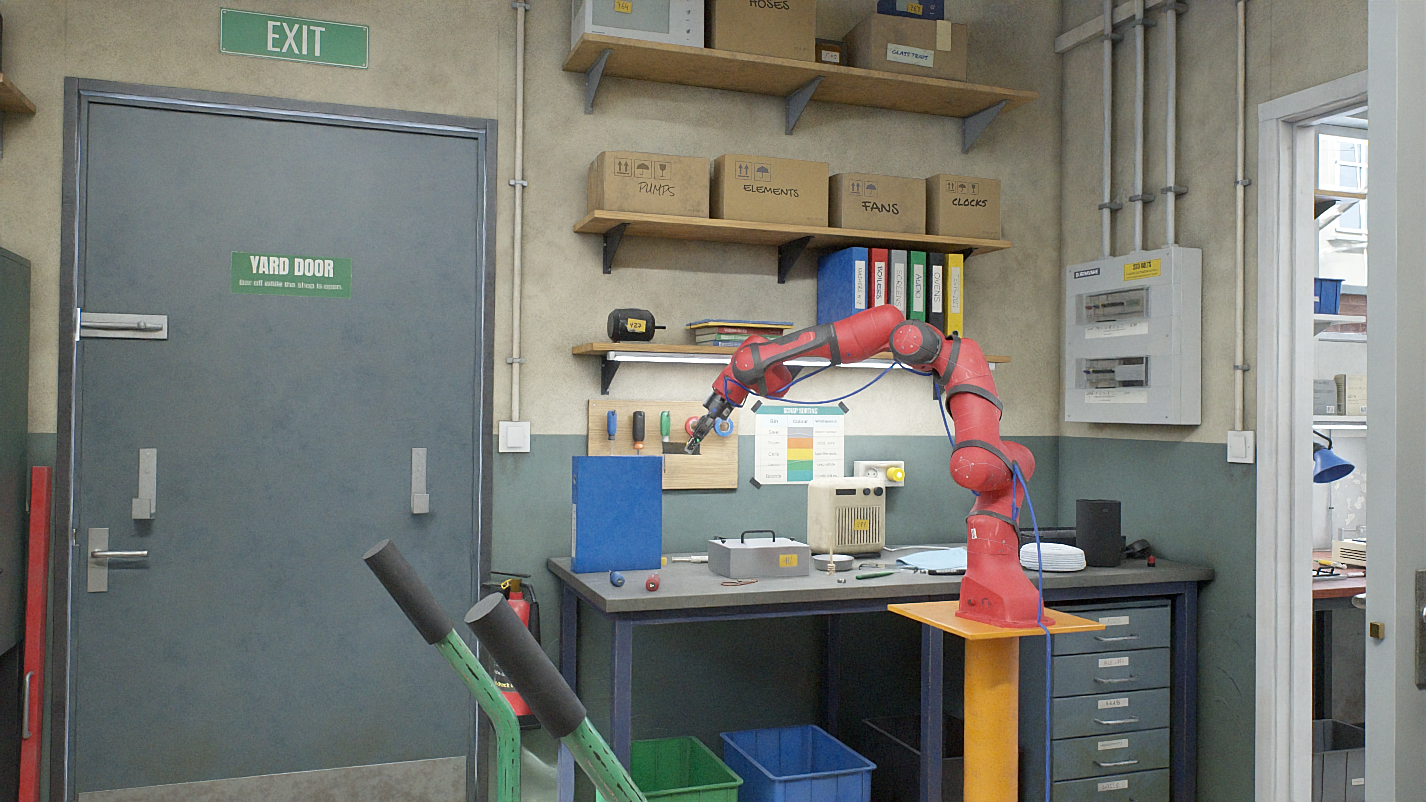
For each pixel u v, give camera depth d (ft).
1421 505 4.615
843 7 10.992
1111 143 11.113
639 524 9.227
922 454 11.257
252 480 9.180
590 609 10.046
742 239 10.335
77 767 8.719
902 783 9.693
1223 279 9.686
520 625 2.467
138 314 8.898
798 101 10.547
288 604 9.267
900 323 7.975
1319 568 10.539
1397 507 4.548
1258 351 9.252
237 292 9.152
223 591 9.096
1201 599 9.870
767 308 10.678
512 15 9.849
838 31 10.970
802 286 10.809
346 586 9.428
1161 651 9.776
